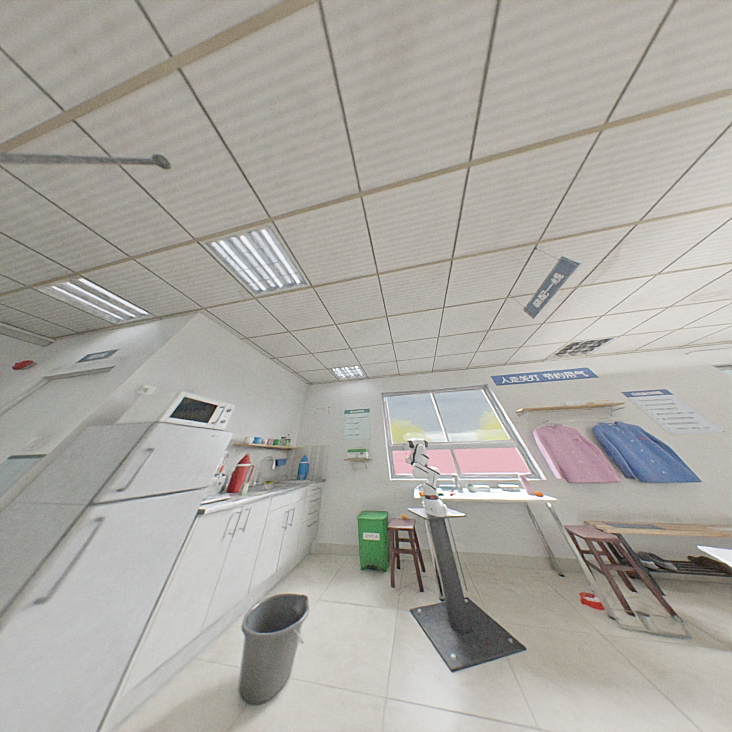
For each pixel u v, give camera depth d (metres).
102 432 1.035
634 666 0.925
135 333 1.900
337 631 1.145
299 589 1.522
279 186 1.054
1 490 0.876
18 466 0.960
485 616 1.216
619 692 0.825
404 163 0.983
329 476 2.612
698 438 2.092
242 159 0.958
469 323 2.179
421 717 0.759
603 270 1.581
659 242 1.378
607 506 1.890
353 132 0.886
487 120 0.861
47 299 1.743
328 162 0.973
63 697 0.618
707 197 1.140
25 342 2.117
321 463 2.752
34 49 0.694
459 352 2.790
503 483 2.177
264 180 1.031
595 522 1.796
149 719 0.771
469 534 1.957
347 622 1.206
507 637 1.073
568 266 1.178
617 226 1.273
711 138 0.924
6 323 2.024
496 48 0.709
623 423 2.237
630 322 2.224
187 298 1.766
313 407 3.459
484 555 1.840
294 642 0.934
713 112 0.853
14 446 1.158
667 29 0.684
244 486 1.556
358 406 3.275
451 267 1.527
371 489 2.406
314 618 1.242
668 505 1.814
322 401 3.509
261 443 2.210
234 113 0.830
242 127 0.865
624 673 0.895
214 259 1.430
